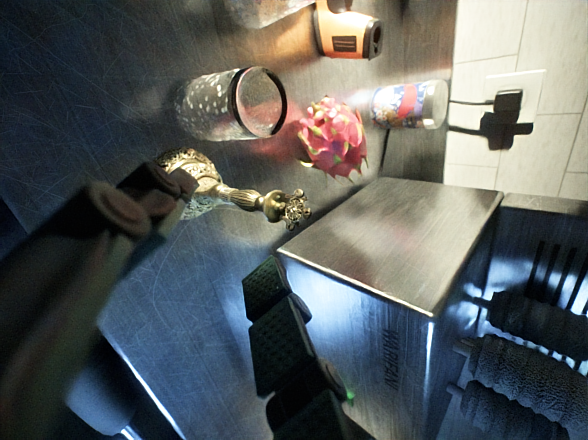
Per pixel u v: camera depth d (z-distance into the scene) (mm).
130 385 370
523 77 453
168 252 284
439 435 1084
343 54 360
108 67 217
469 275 322
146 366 291
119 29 217
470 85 515
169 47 246
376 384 354
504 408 323
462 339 382
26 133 191
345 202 479
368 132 527
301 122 353
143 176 87
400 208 427
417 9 513
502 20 448
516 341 462
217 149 301
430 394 296
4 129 183
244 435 436
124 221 55
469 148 563
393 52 535
